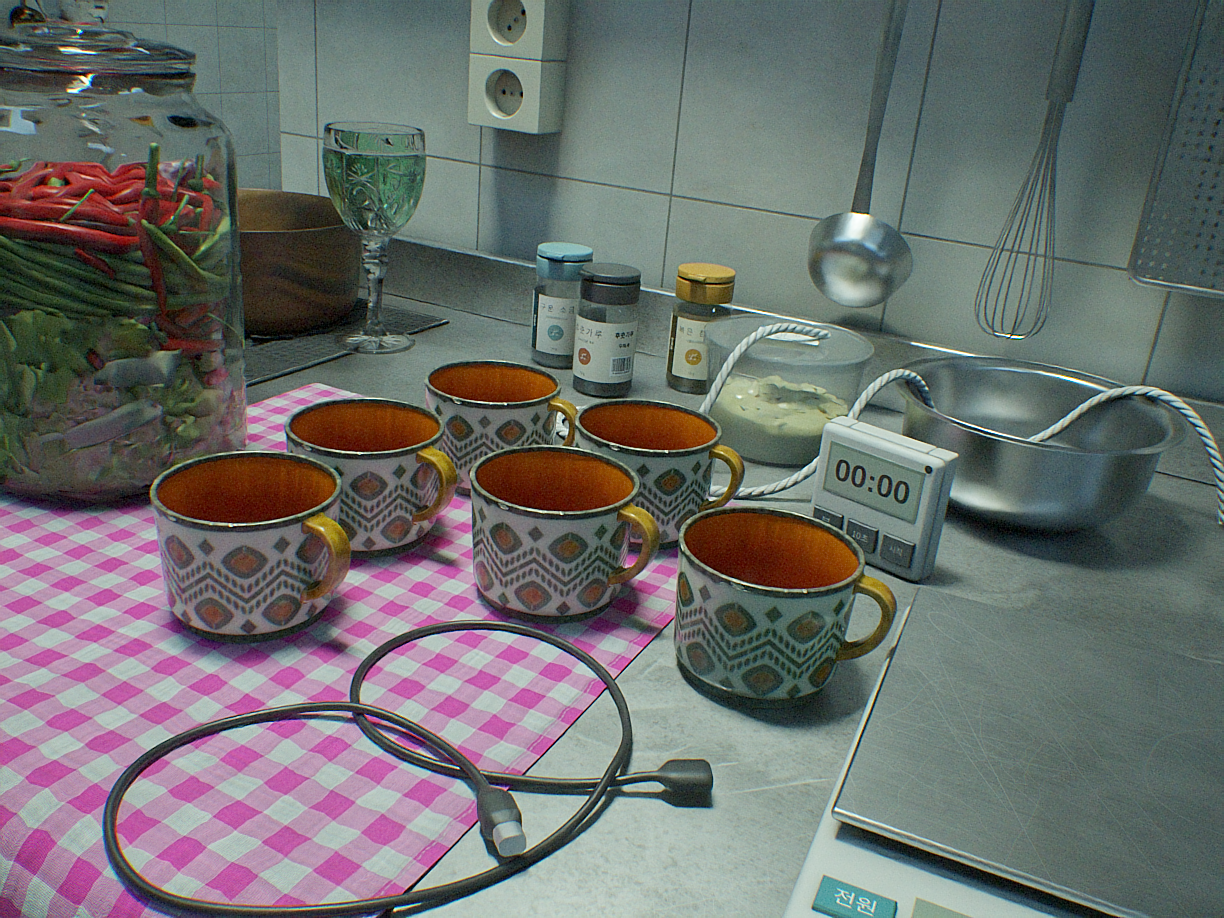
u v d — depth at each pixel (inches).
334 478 20.59
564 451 22.88
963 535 26.63
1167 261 29.26
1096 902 13.26
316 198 41.20
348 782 16.47
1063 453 24.88
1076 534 27.23
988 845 13.99
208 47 133.18
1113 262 31.25
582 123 37.86
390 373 34.43
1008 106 31.32
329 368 34.40
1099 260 31.41
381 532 22.60
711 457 23.89
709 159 36.07
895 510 23.86
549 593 20.62
